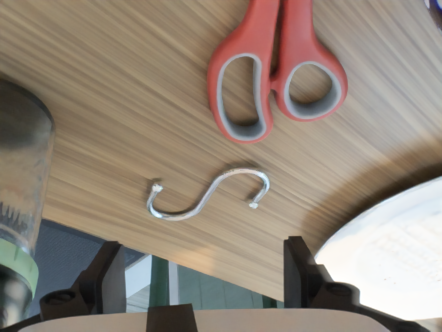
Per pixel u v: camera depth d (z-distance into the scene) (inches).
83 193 12.24
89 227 13.50
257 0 7.95
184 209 13.29
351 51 9.51
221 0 8.33
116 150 11.08
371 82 10.23
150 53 9.04
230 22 8.69
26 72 9.12
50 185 11.84
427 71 10.16
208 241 14.83
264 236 14.94
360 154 12.15
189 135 10.93
